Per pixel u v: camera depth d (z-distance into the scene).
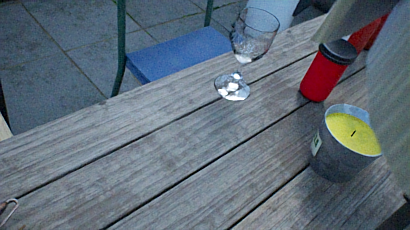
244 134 0.675
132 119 0.636
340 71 0.718
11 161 0.531
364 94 0.850
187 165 0.599
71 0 2.090
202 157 0.617
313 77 0.744
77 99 1.615
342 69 0.716
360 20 0.324
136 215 0.521
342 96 0.824
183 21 2.216
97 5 2.116
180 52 1.186
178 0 2.362
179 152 0.613
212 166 0.610
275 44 0.902
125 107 0.651
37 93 1.585
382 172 0.694
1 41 1.743
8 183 0.508
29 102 1.543
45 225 0.482
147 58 1.121
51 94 1.600
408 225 0.413
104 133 0.603
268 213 0.575
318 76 0.735
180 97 0.700
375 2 0.313
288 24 2.036
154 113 0.658
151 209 0.533
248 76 0.792
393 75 0.248
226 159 0.627
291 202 0.599
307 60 0.888
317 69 0.731
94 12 2.065
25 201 0.497
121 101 0.658
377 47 0.283
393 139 0.238
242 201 0.578
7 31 1.798
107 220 0.507
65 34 1.884
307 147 0.691
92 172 0.550
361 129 0.641
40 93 1.589
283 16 1.961
